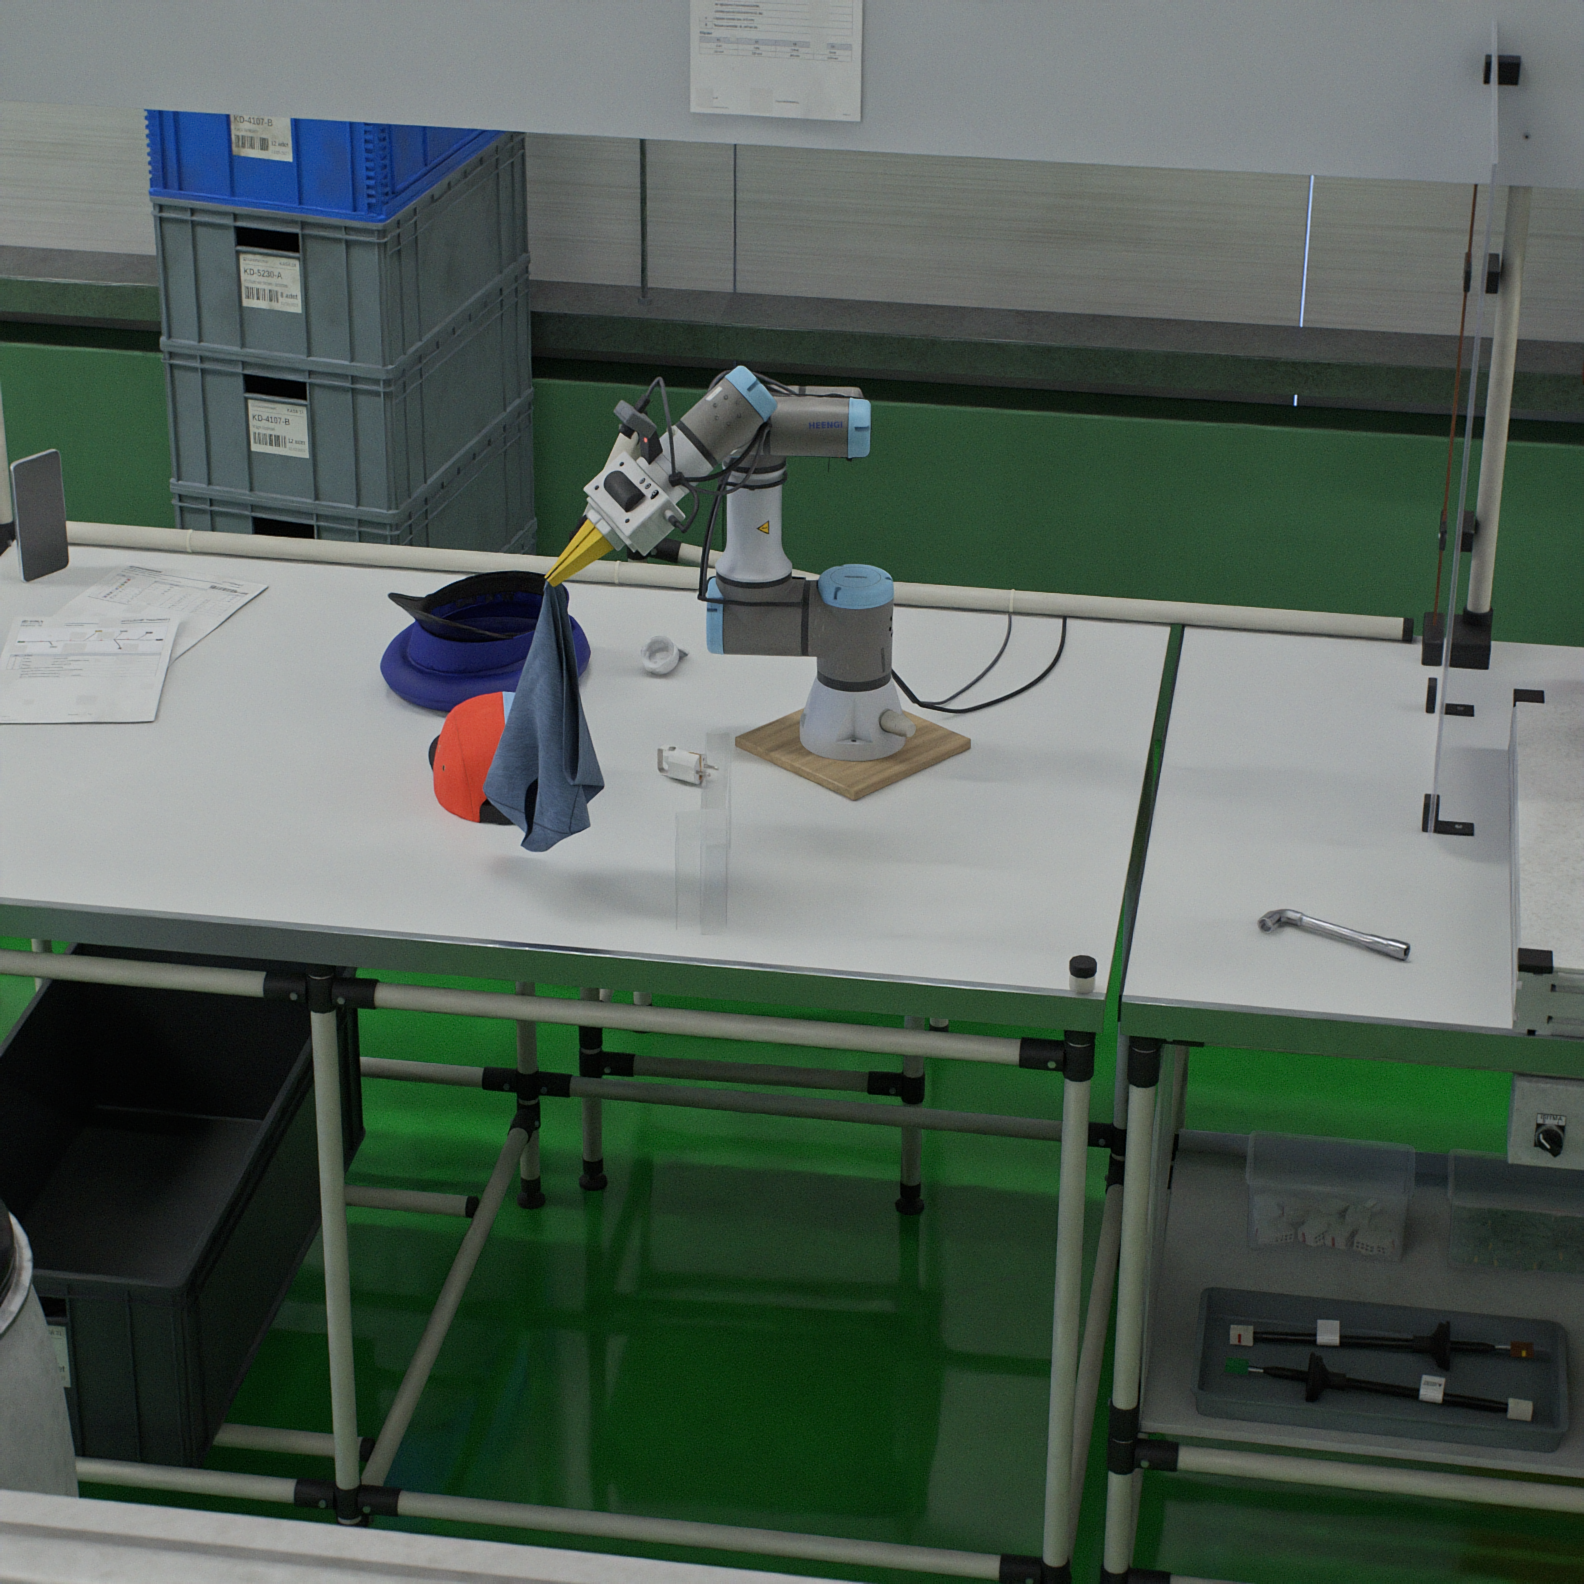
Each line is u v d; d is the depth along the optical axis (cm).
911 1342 514.9
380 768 450.6
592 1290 525.4
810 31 459.7
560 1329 517.0
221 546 505.2
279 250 638.5
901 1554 441.2
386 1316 519.5
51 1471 365.1
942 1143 559.8
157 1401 455.5
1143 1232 416.5
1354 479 652.3
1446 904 422.3
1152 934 415.7
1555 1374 436.8
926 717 464.0
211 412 606.0
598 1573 111.0
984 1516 481.4
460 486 628.6
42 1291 450.8
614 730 460.2
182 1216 508.9
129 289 669.6
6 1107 497.1
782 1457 491.9
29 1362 361.4
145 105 478.0
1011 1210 544.0
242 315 596.5
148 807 441.1
